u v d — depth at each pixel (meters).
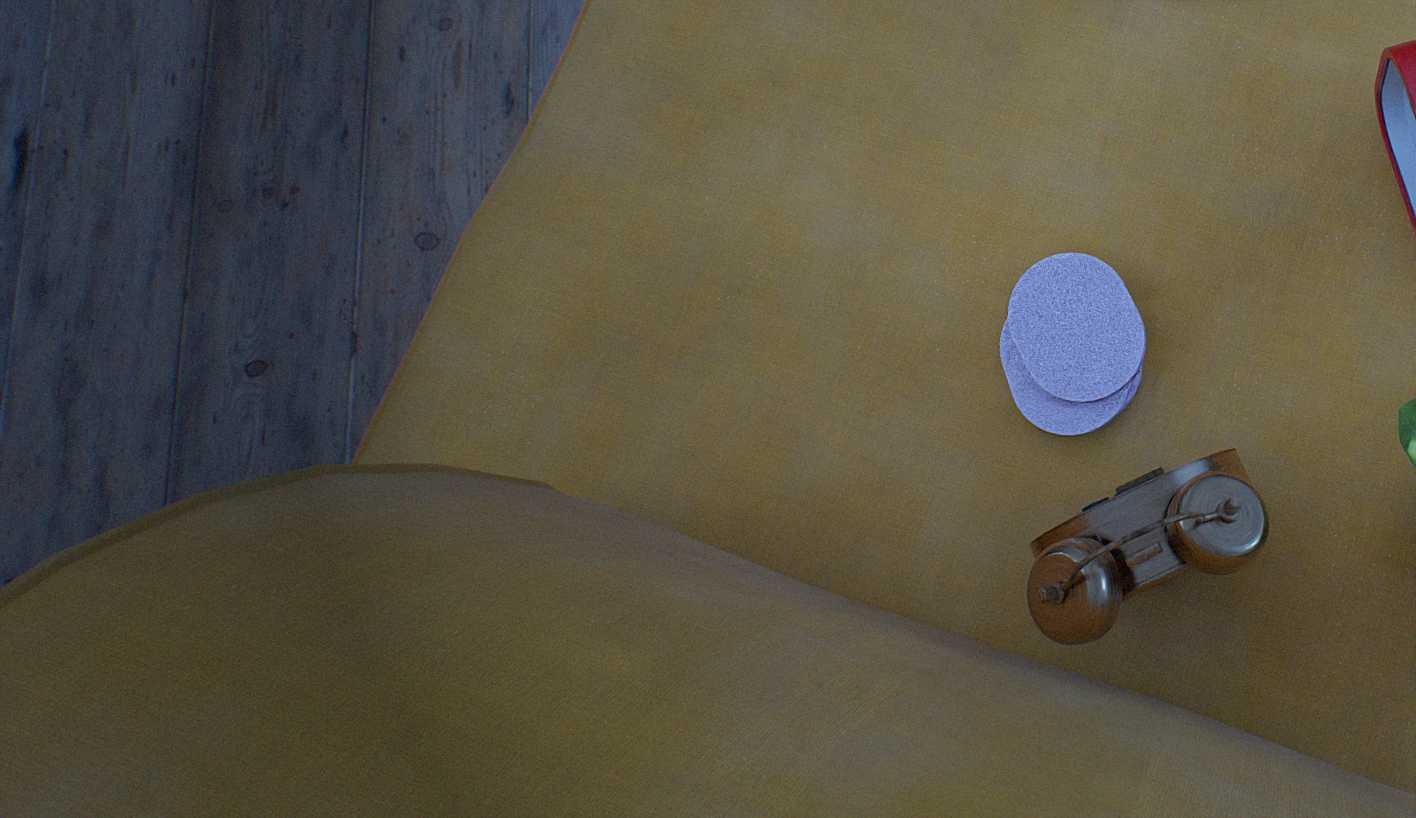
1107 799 0.404
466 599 0.406
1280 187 0.699
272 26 1.216
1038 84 0.714
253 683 0.356
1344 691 0.631
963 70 0.717
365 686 0.362
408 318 1.141
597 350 0.680
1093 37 0.721
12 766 0.328
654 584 0.465
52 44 1.216
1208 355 0.674
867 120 0.710
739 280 0.689
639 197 0.701
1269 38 0.719
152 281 1.154
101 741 0.334
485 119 1.188
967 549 0.652
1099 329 0.650
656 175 0.704
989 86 0.714
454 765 0.349
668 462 0.665
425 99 1.194
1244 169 0.703
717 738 0.380
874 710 0.417
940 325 0.681
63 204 1.175
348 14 1.218
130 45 1.214
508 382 0.676
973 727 0.425
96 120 1.195
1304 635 0.638
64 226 1.169
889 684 0.438
